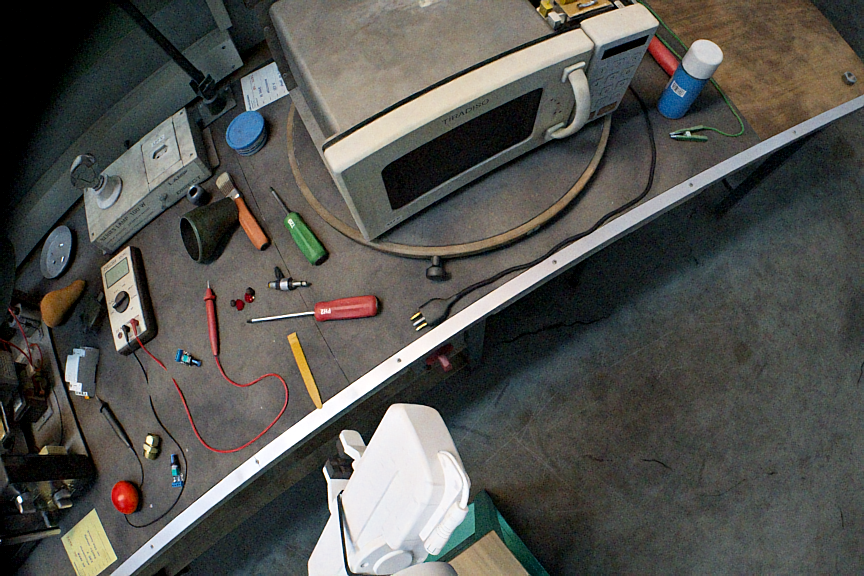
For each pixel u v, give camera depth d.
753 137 1.015
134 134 0.702
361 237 0.798
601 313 1.854
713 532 1.865
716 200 1.991
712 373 1.918
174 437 0.733
